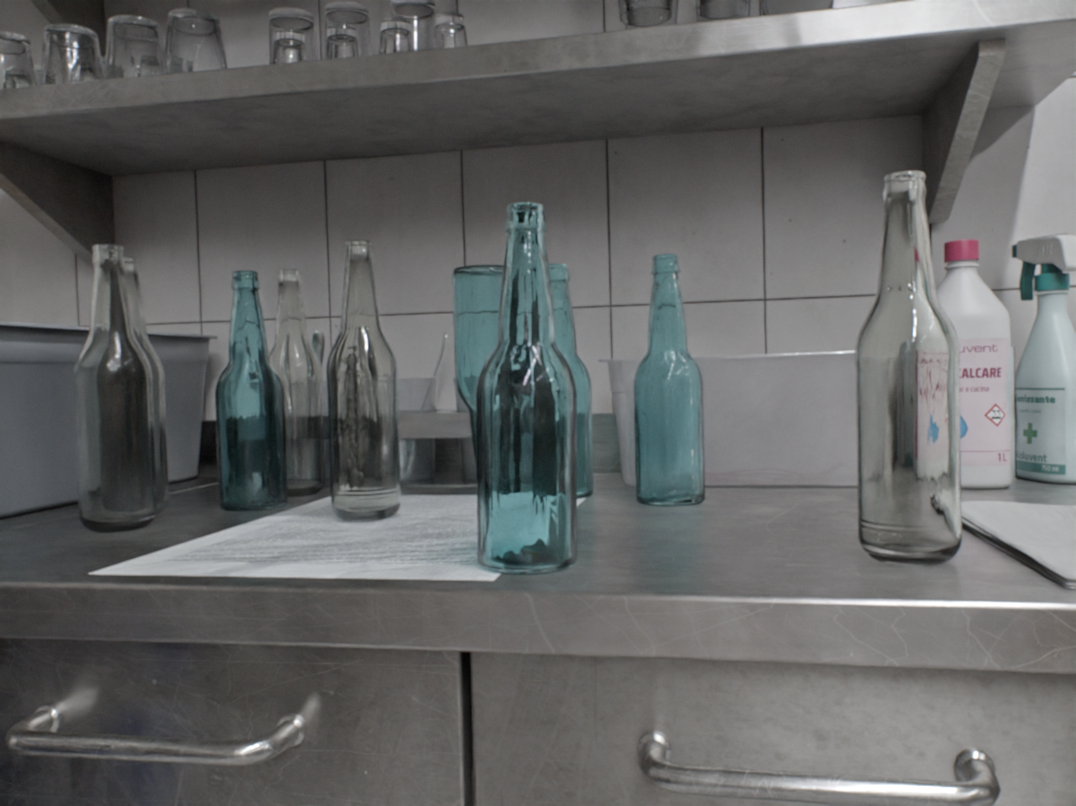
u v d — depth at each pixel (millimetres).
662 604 563
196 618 625
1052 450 1022
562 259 1274
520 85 1007
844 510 873
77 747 625
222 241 1373
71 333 1037
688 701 596
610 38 949
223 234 1372
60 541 816
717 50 929
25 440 982
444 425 1134
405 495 1062
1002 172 1162
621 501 972
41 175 1255
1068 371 1012
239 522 897
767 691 586
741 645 555
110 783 681
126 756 618
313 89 1014
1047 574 586
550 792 616
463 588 592
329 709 645
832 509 881
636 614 567
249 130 1161
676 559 666
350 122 1135
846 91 1063
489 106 1082
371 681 638
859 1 1189
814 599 547
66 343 1030
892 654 538
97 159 1293
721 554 680
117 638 638
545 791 617
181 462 1262
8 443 959
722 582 590
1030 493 956
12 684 694
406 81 993
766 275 1222
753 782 539
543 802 618
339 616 605
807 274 1212
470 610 587
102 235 1372
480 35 1287
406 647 597
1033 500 908
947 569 613
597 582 599
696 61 945
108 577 657
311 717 648
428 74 988
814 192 1207
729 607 555
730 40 926
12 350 955
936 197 1108
